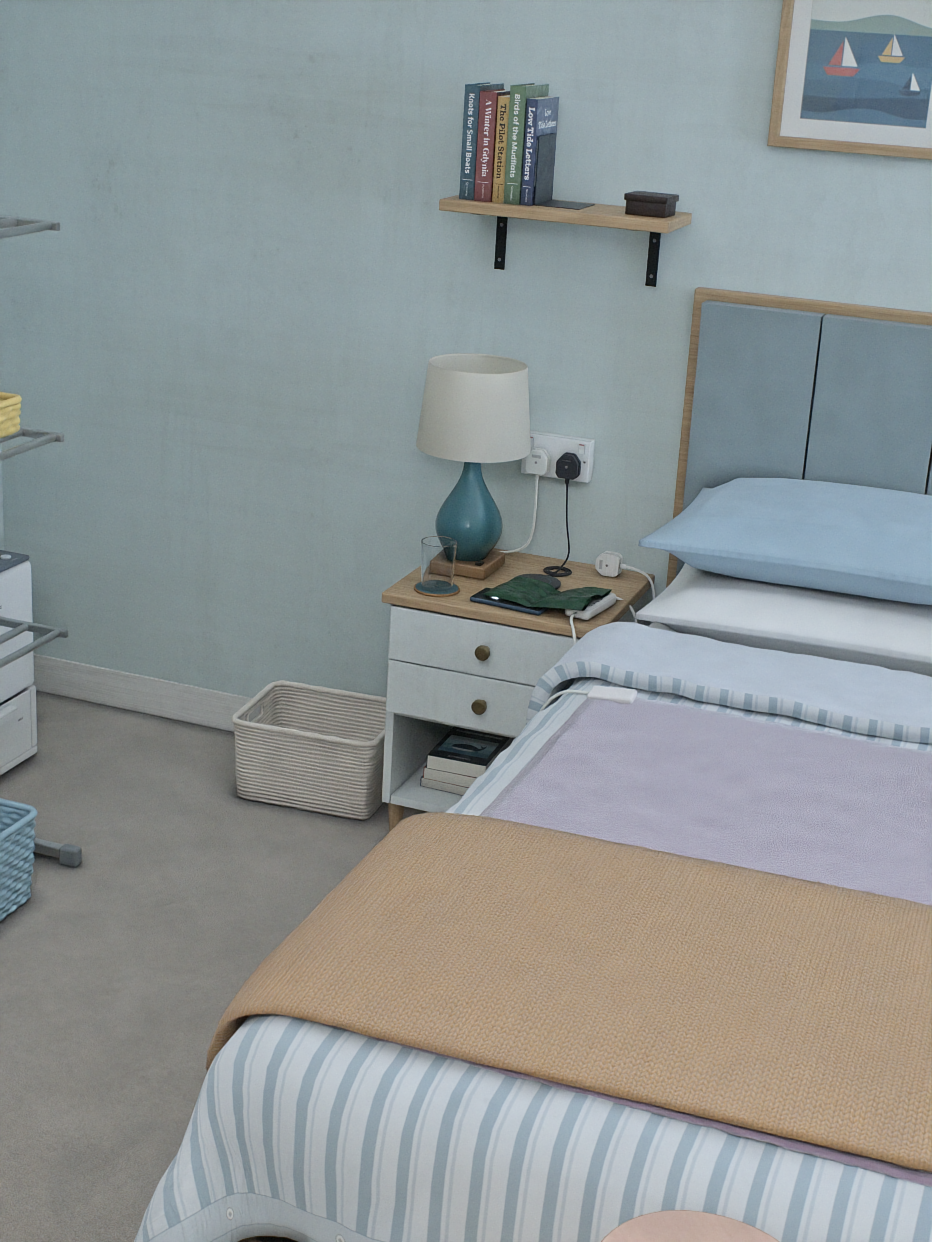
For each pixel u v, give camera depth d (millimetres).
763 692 2934
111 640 4347
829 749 2789
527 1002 2014
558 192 3629
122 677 4356
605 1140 1841
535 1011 2001
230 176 3879
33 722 4045
